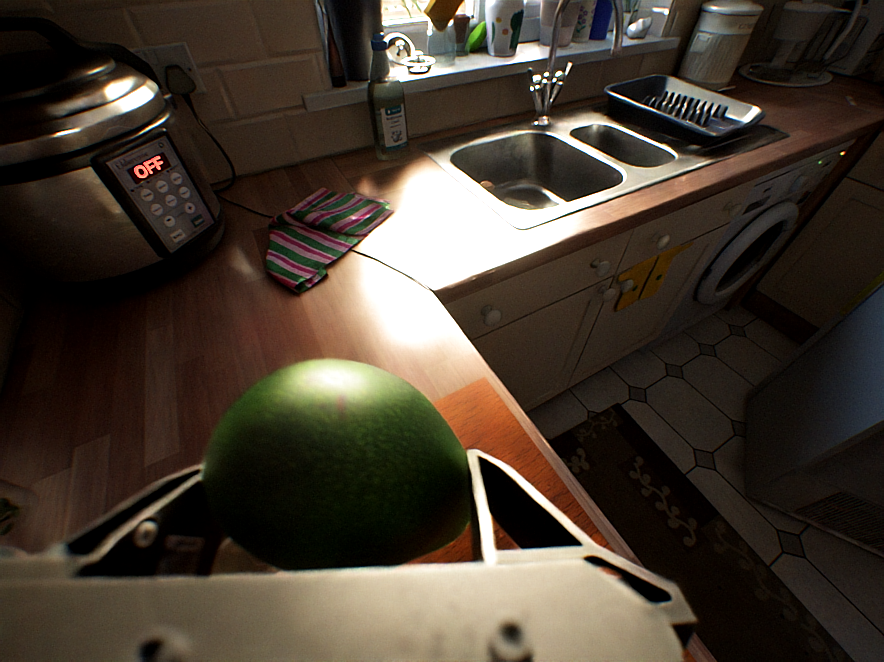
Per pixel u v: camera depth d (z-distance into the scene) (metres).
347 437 0.087
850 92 1.295
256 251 0.663
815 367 1.108
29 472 0.394
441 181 0.837
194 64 0.686
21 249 0.493
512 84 1.053
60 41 0.489
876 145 1.179
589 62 1.133
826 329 1.128
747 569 1.069
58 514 0.365
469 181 0.831
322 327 0.536
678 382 1.521
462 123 1.057
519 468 0.395
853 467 0.921
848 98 1.243
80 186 0.458
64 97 0.426
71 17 0.579
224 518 0.085
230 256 0.654
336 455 0.085
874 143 1.181
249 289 0.594
